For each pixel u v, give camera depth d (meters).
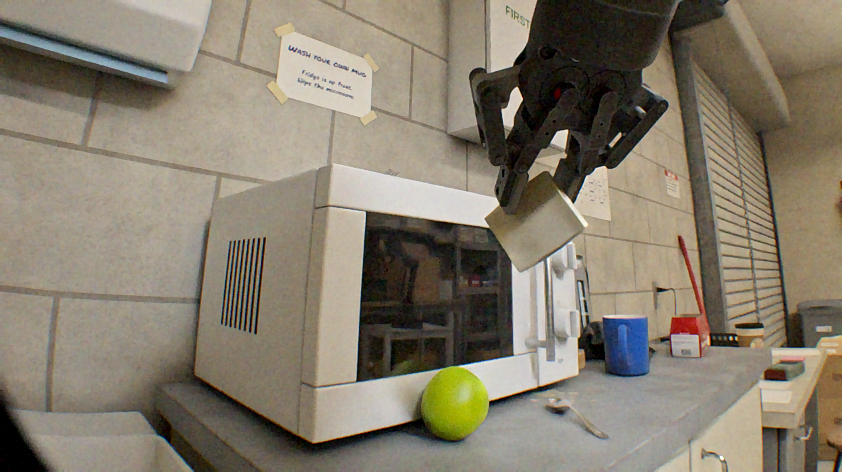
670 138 2.479
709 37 2.793
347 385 0.408
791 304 4.271
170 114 0.694
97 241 0.587
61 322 0.533
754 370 0.783
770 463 0.887
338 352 0.408
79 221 0.575
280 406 0.420
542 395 0.619
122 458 0.459
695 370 0.750
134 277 0.613
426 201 0.524
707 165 2.577
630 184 1.946
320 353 0.395
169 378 0.616
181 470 0.407
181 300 0.654
